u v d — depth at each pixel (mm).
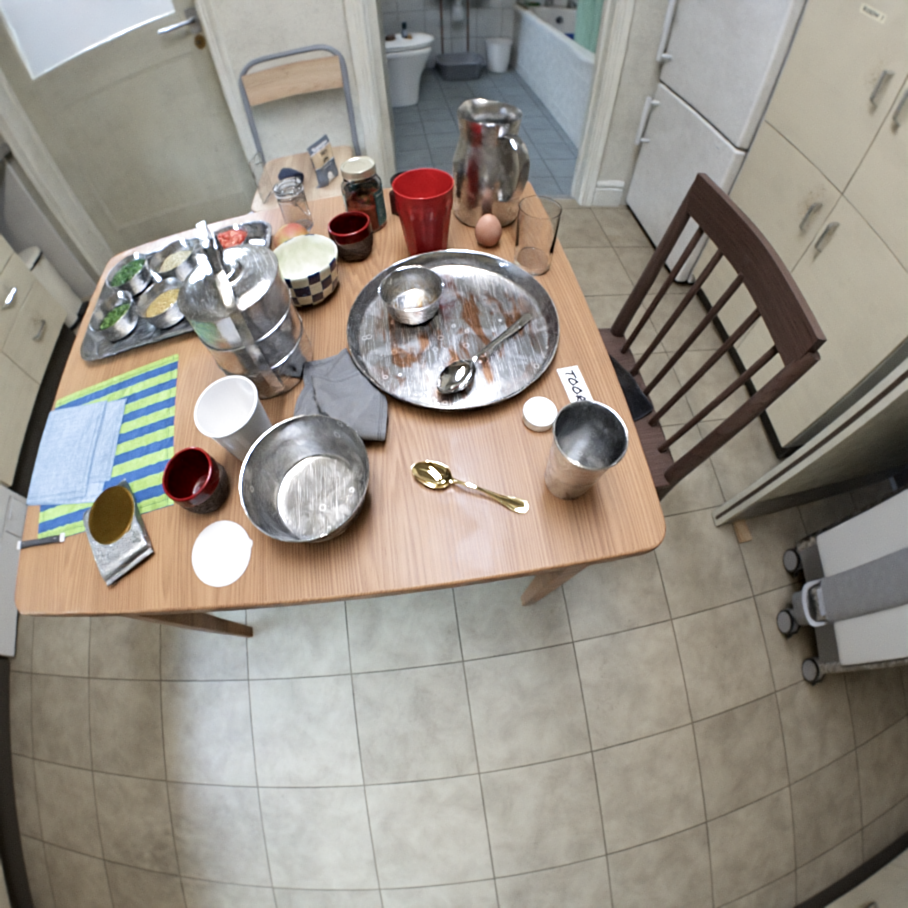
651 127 1449
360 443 471
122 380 602
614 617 1153
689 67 1084
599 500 503
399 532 495
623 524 490
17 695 1044
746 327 591
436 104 2421
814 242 915
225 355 483
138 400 584
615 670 1094
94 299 695
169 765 997
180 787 972
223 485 492
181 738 1032
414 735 1047
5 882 667
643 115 1392
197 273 451
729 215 562
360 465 506
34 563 484
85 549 492
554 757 1010
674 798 937
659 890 827
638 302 868
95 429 562
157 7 878
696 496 1285
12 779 912
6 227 1291
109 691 1076
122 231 1685
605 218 1844
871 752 897
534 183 1966
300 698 1088
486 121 602
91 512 489
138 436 558
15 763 943
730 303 1367
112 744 1009
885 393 585
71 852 840
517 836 928
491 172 601
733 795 919
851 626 782
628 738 1017
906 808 781
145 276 671
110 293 687
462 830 940
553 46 1979
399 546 489
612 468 519
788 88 777
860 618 756
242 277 439
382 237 702
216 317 424
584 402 430
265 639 1153
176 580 476
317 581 475
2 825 780
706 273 656
